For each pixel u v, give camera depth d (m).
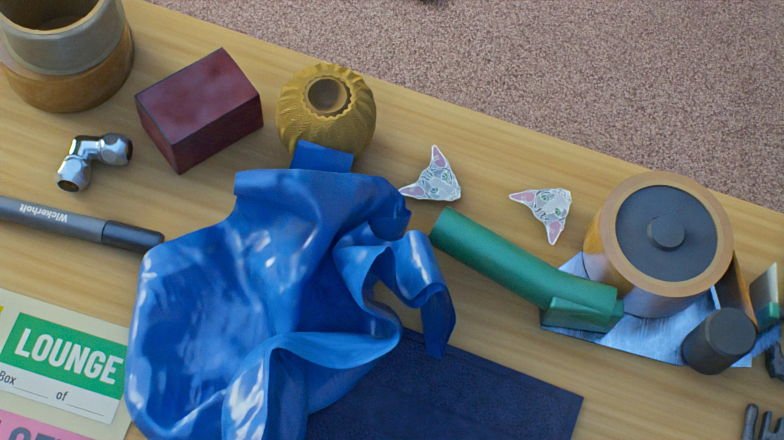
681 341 0.764
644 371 0.755
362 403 0.727
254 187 0.685
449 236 0.740
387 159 0.807
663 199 0.754
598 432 0.735
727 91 1.703
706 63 1.721
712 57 1.727
